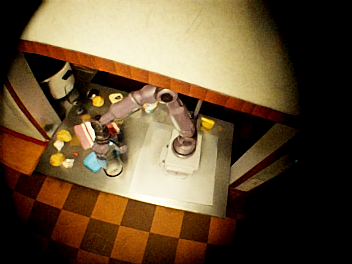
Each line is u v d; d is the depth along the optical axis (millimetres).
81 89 1395
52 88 1167
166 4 337
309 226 2027
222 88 500
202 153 1188
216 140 1266
